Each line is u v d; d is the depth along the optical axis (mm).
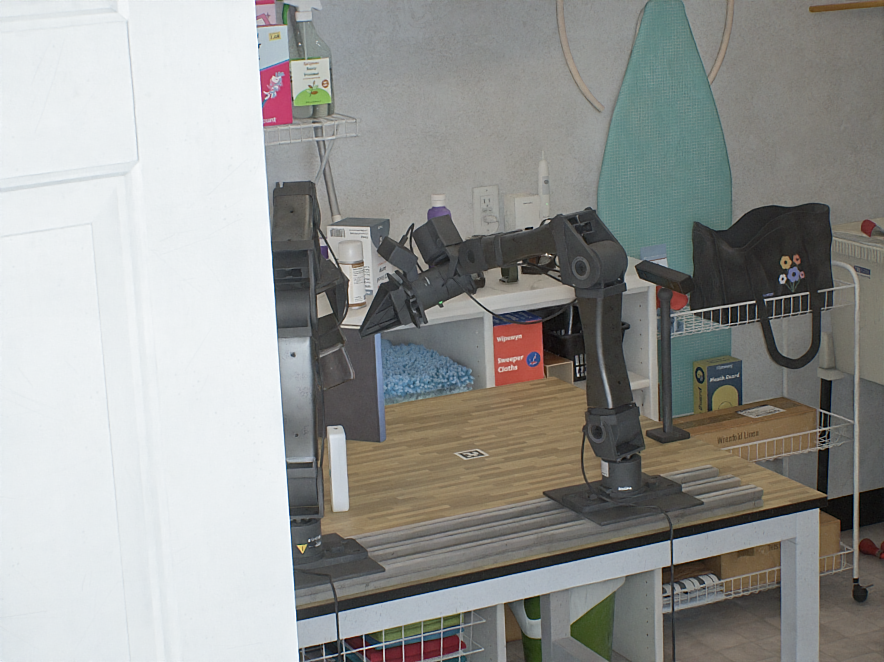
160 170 1534
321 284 3238
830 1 4994
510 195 4615
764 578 4759
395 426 3746
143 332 1553
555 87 4688
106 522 1561
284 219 3048
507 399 3898
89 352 1529
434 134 4570
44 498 1527
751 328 5076
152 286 1547
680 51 4710
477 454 3544
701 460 3448
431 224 3319
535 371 4169
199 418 1591
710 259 4533
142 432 1572
